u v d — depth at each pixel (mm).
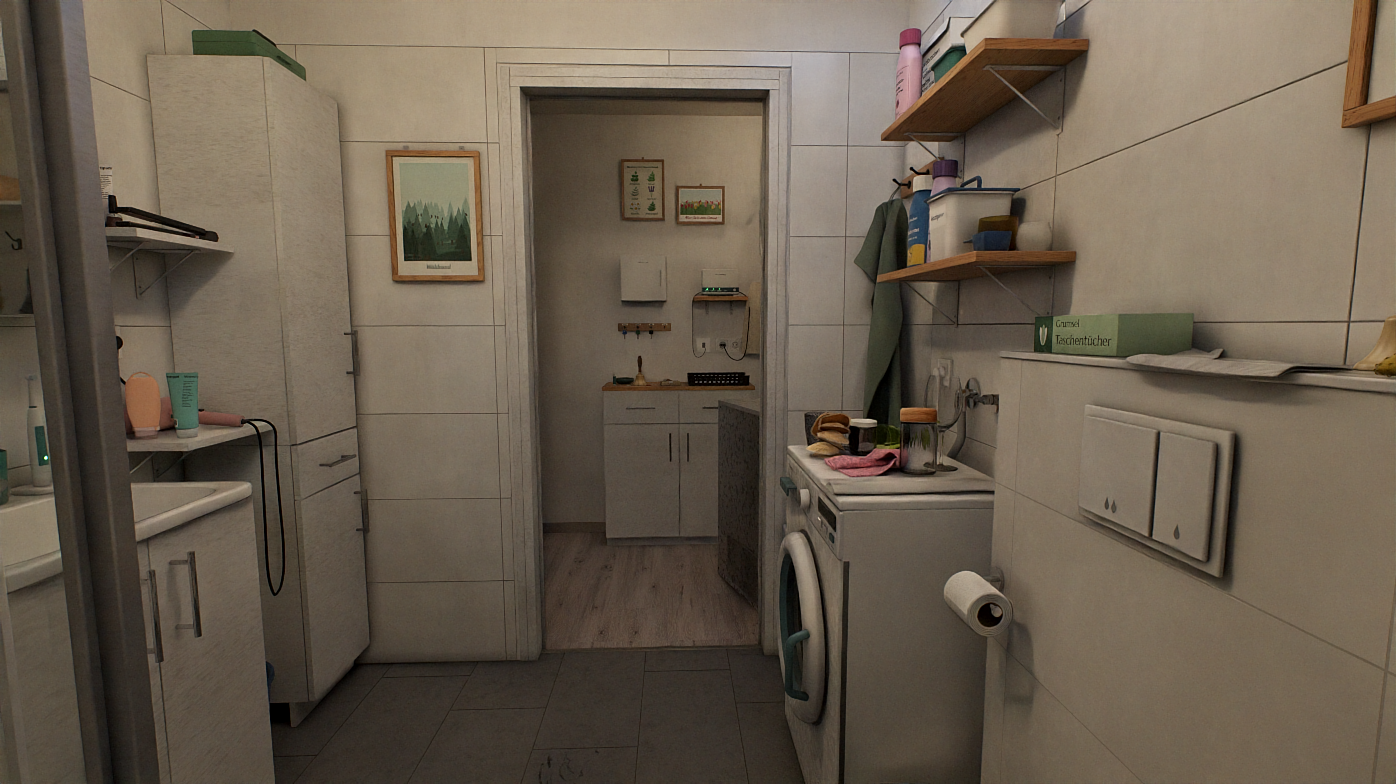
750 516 2685
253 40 1753
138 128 1676
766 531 2279
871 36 2123
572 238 3562
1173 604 783
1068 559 991
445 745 1834
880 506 1276
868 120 2144
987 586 1111
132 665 711
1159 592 805
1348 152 738
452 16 2066
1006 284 1498
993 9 1226
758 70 2109
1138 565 842
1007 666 1176
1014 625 1151
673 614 2665
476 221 2112
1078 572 967
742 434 2732
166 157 1731
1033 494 1087
